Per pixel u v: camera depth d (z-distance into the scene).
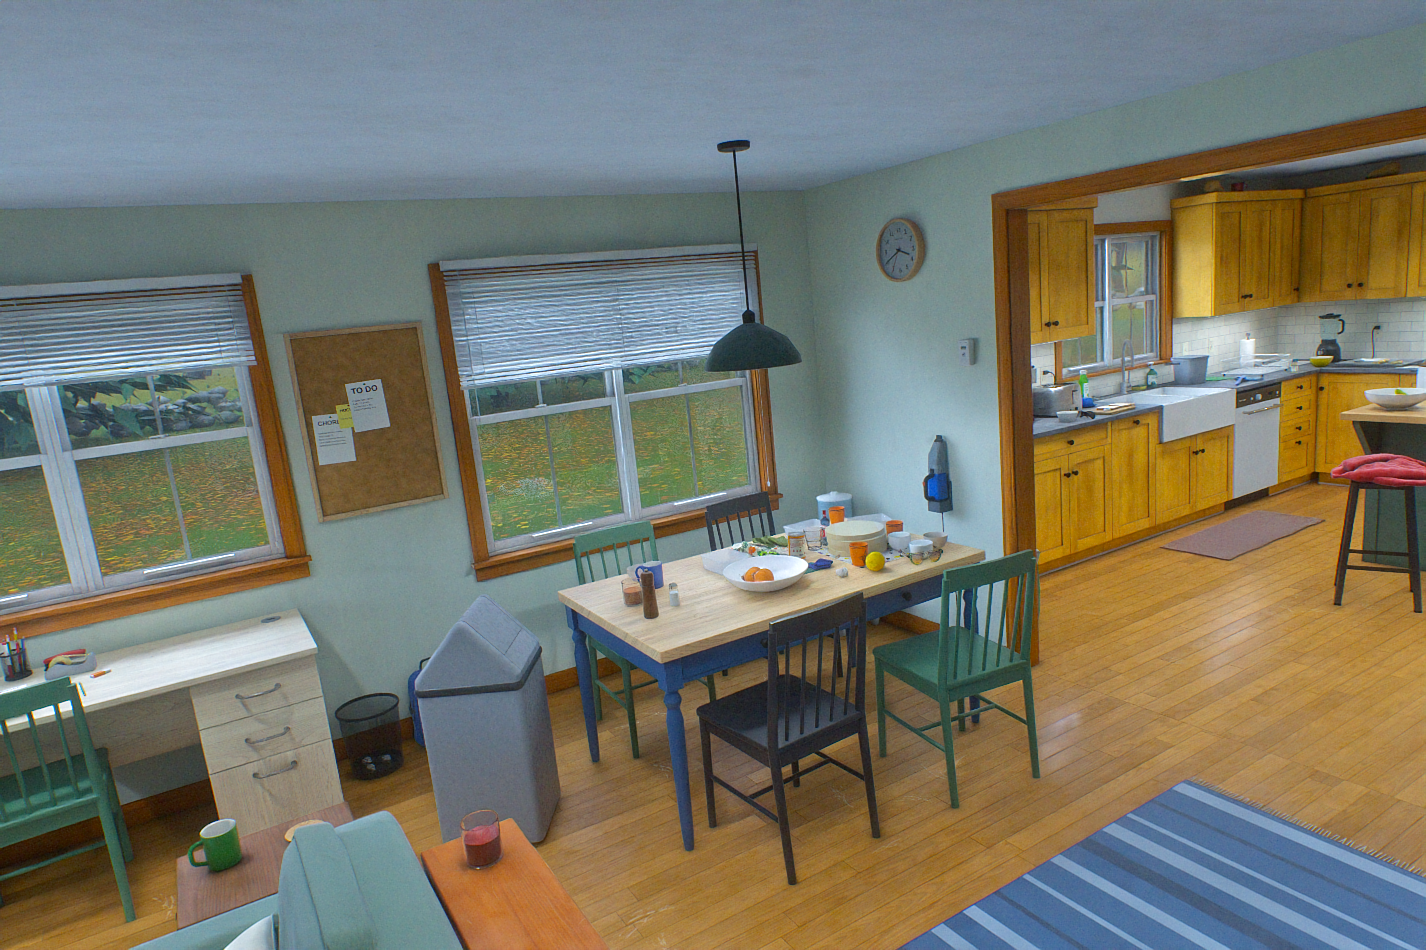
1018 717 3.335
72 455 3.398
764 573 3.306
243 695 3.181
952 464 4.338
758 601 3.258
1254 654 4.136
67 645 3.412
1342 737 3.366
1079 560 5.688
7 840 2.794
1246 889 2.602
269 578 3.736
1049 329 5.603
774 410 4.987
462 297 3.970
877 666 3.467
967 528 4.331
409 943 1.561
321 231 3.695
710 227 4.638
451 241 3.971
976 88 2.760
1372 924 2.421
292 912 1.696
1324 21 2.361
